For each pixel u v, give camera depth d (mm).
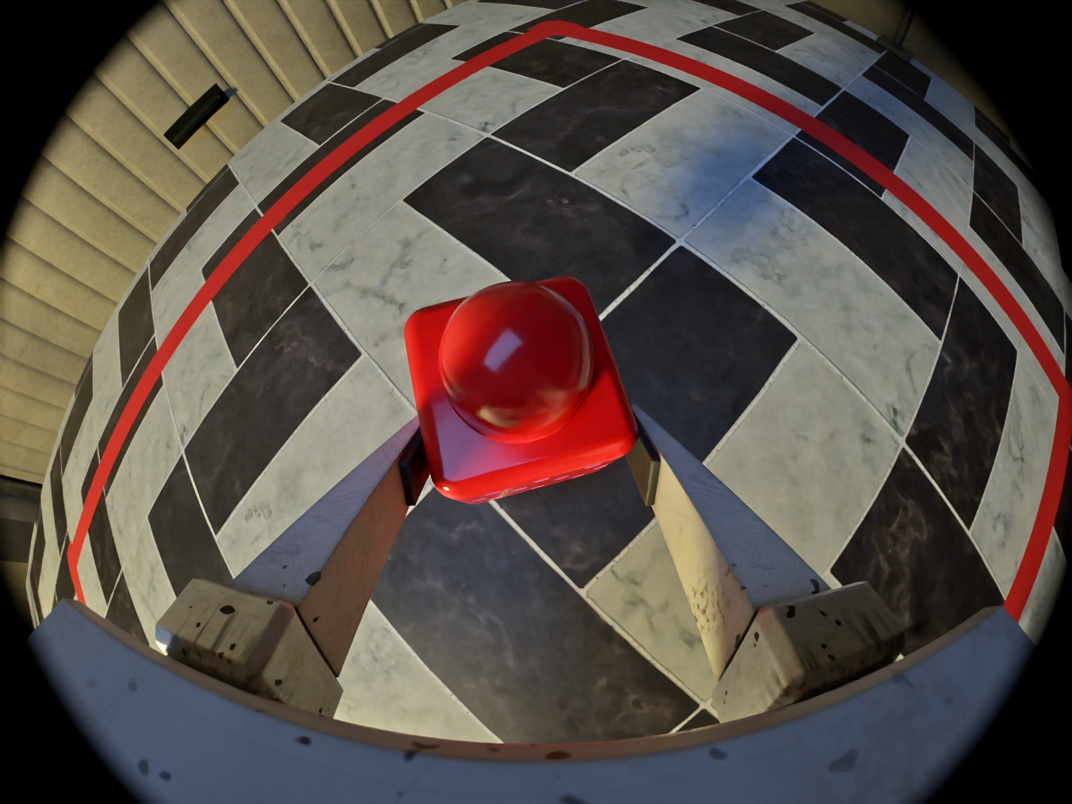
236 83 474
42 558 252
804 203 186
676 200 198
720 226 190
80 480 249
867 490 142
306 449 195
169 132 433
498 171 225
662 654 142
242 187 294
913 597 121
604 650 147
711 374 170
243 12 348
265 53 468
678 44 251
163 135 426
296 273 233
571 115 232
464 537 170
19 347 347
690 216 194
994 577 106
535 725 141
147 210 510
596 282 192
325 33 520
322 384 204
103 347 296
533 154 225
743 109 214
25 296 318
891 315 160
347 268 224
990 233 154
